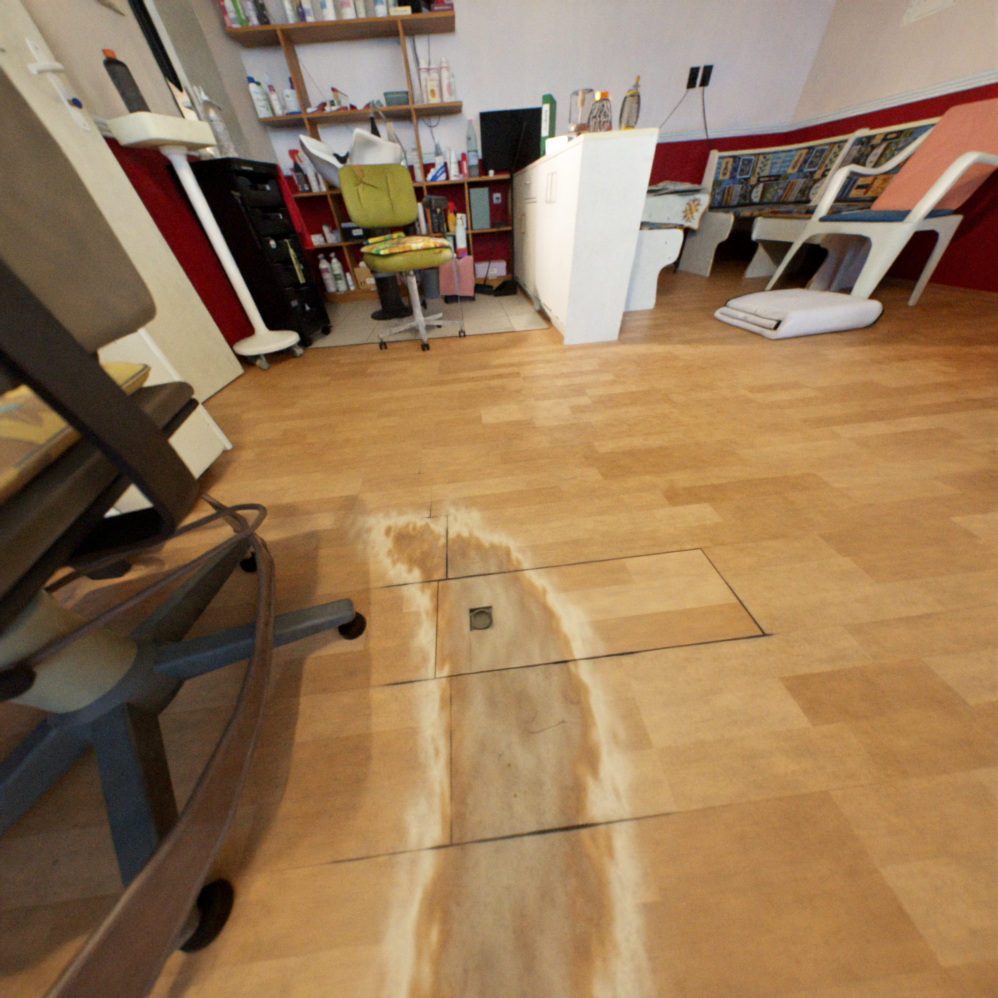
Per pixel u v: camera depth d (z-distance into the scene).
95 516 0.276
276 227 1.741
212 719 0.520
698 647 0.551
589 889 0.366
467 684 0.532
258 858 0.402
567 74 2.425
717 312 1.887
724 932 0.339
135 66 1.419
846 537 0.697
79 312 0.261
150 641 0.467
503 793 0.431
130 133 1.217
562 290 1.682
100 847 0.419
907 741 0.442
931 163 1.643
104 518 0.326
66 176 0.282
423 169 2.593
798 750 0.443
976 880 0.352
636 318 2.030
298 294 1.916
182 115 1.766
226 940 0.357
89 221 0.294
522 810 0.417
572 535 0.753
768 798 0.410
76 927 0.371
